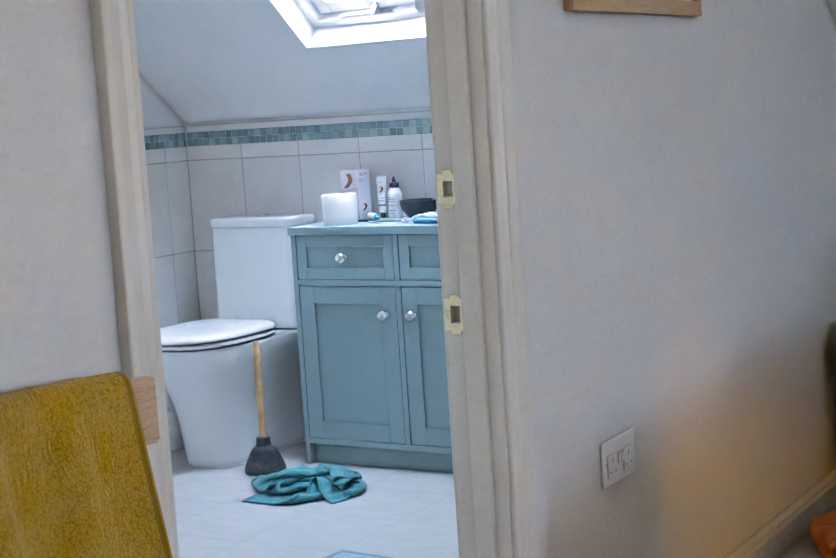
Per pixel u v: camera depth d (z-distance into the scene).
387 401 4.769
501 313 2.477
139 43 5.150
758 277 3.555
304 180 5.263
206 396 4.891
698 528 3.235
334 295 4.815
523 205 2.549
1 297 1.566
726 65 3.369
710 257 3.290
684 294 3.163
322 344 4.874
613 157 2.858
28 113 1.597
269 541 4.074
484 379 2.492
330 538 4.065
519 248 2.500
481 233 2.470
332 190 5.206
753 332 3.527
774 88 3.648
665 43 3.071
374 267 4.730
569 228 2.699
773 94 3.642
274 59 4.993
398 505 4.358
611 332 2.853
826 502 3.968
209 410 4.915
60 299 1.637
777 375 3.675
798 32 3.803
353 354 4.815
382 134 5.069
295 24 4.825
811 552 3.677
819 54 3.953
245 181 5.399
